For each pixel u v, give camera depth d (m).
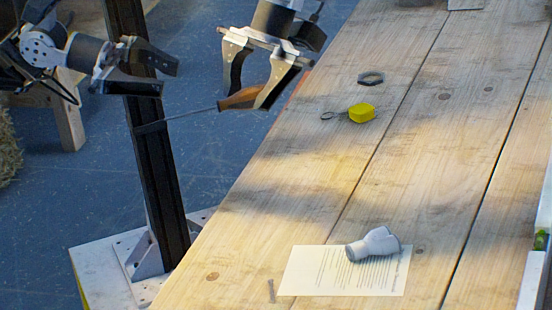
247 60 4.408
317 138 2.232
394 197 2.031
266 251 1.949
